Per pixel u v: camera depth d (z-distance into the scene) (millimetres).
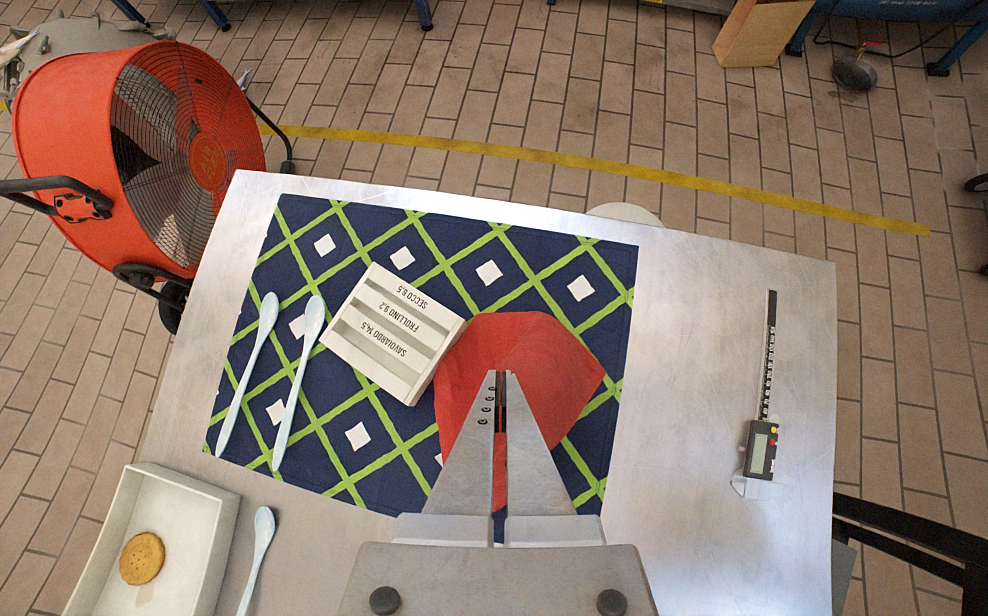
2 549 1228
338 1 1834
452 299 483
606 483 415
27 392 1383
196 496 432
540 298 476
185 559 412
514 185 1470
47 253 1559
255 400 464
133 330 1424
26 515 1253
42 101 788
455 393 441
